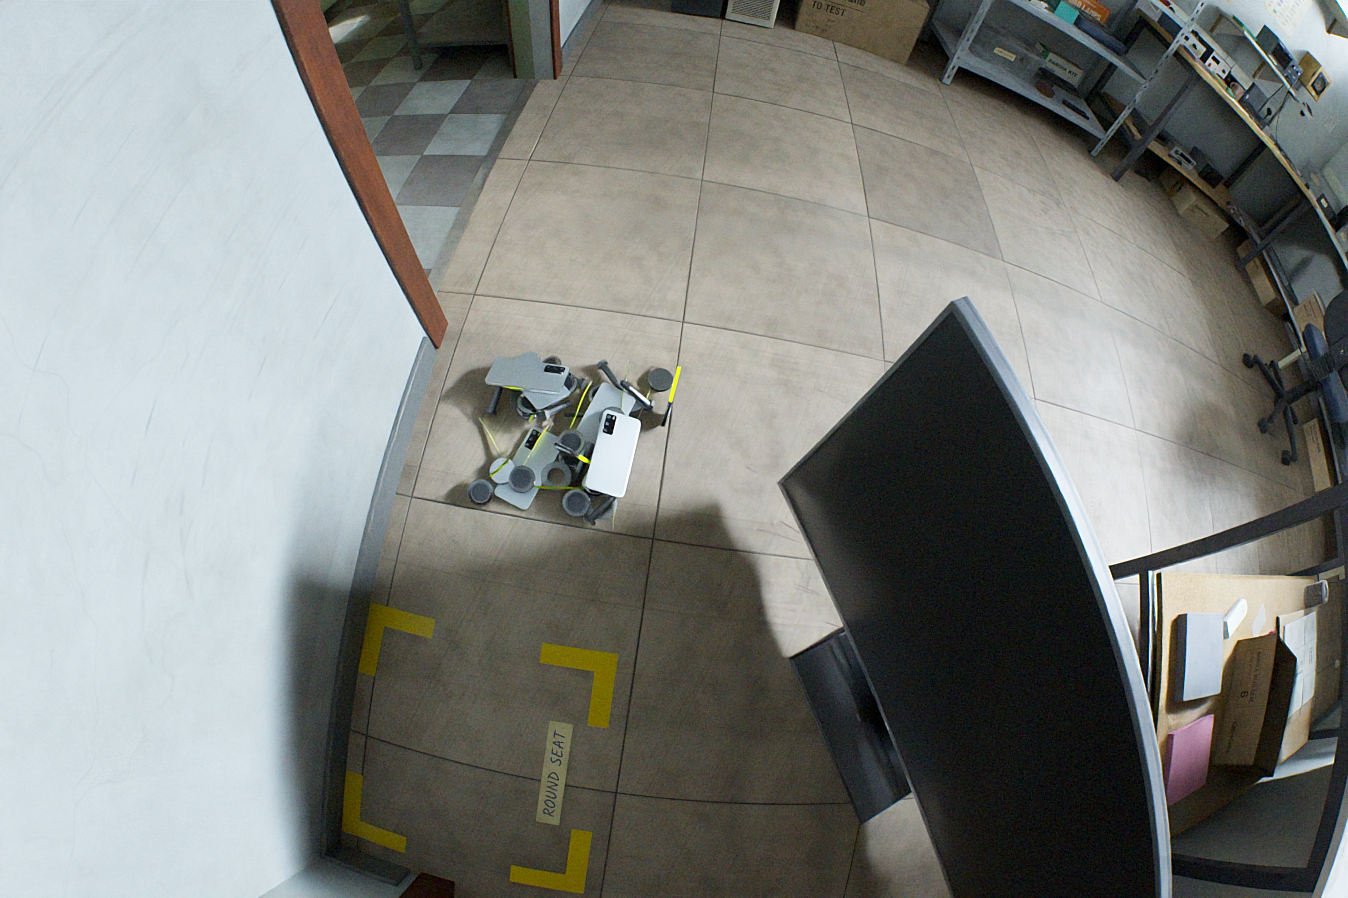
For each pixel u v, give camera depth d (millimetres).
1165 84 1346
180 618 385
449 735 778
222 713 439
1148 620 752
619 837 739
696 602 892
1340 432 1024
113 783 239
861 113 1435
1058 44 1500
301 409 600
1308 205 943
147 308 310
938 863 727
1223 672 687
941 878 714
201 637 417
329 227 574
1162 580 762
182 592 390
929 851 737
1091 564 320
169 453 368
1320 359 821
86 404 255
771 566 922
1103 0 1155
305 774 611
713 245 1162
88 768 212
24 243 156
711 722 821
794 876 723
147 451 337
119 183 235
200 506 420
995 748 487
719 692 840
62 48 113
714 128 1325
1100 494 1027
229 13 265
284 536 587
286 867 505
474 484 909
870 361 1087
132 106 214
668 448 984
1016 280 1236
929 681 608
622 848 732
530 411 938
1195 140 1512
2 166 109
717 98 1386
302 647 635
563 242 1136
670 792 774
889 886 712
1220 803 558
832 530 763
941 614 549
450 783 748
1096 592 316
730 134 1321
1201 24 901
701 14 1590
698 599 894
